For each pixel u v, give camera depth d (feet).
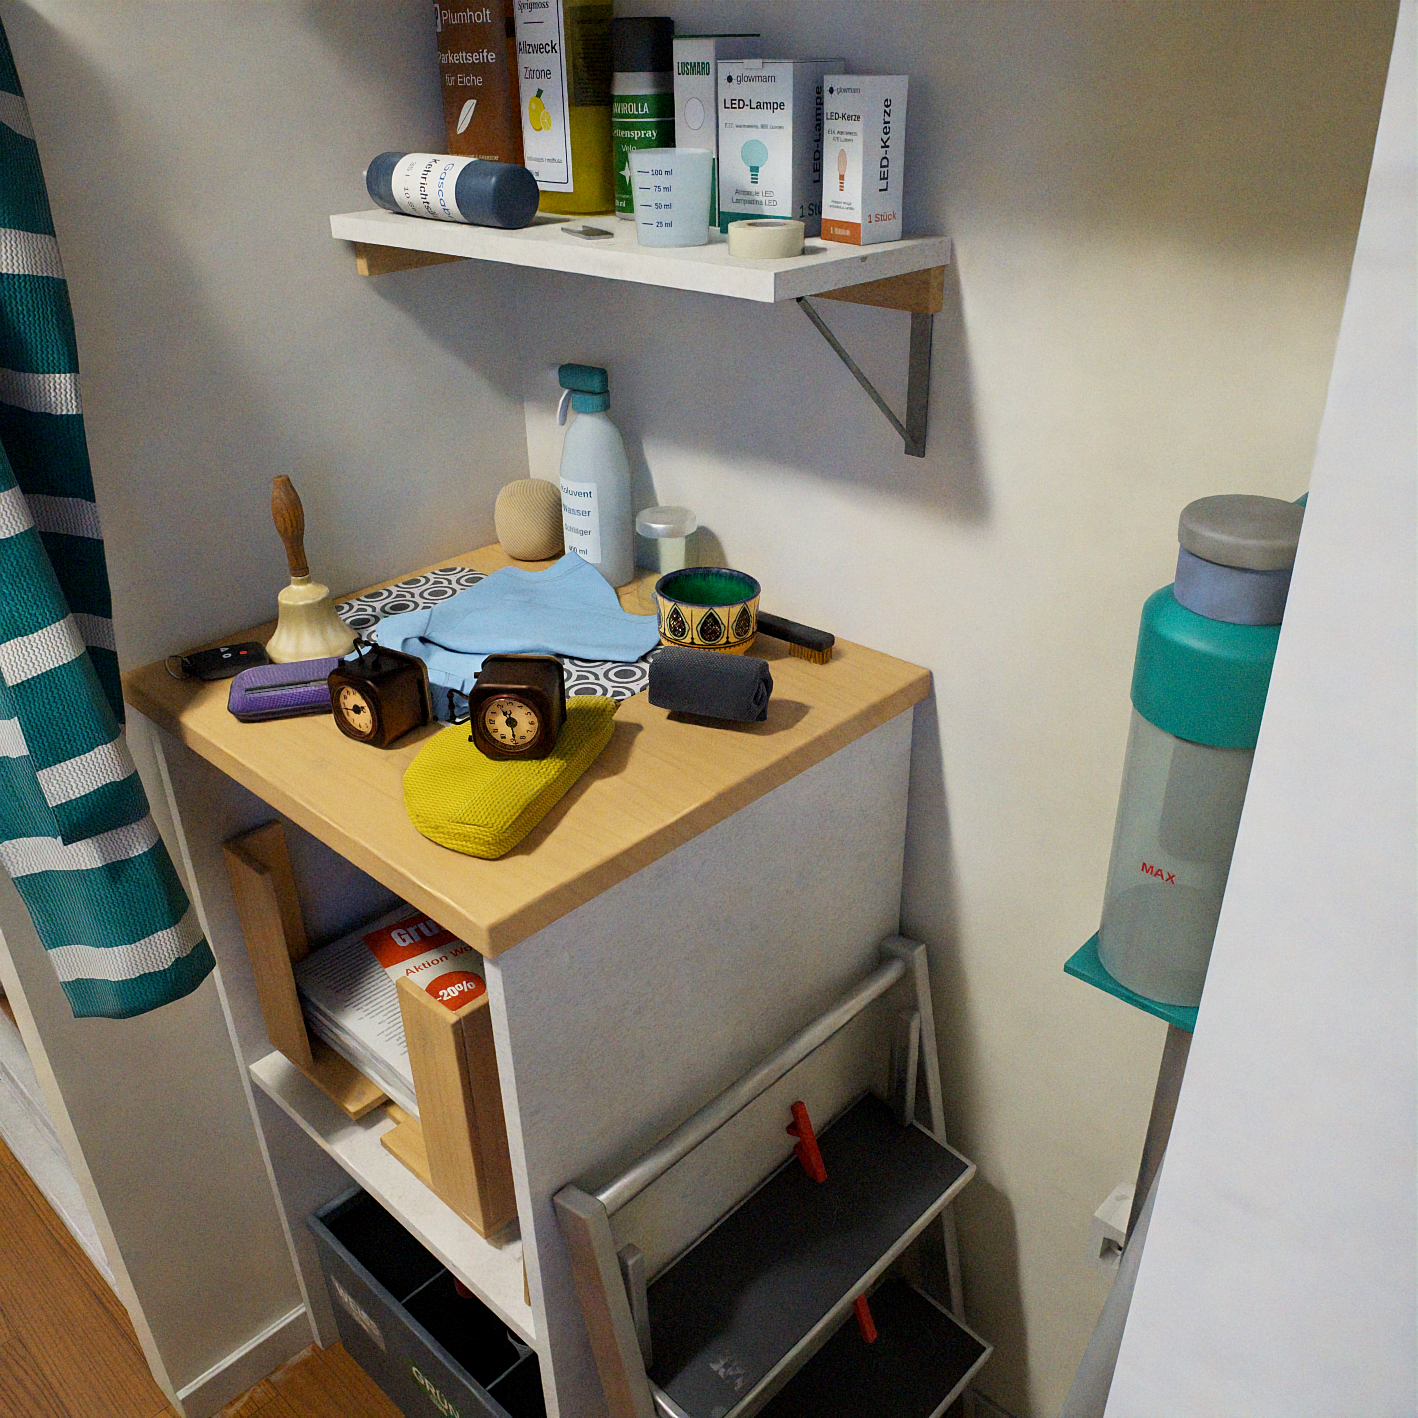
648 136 3.259
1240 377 2.678
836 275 2.758
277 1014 4.102
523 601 3.947
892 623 3.600
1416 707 0.644
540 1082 2.888
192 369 3.501
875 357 3.313
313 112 3.515
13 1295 5.221
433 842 2.832
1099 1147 3.766
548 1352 3.288
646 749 3.182
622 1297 3.089
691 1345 3.354
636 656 3.584
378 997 4.020
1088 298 2.850
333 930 4.370
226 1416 4.751
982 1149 4.133
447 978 4.092
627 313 3.888
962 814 3.674
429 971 4.123
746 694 3.142
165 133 3.243
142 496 3.511
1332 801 0.695
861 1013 3.963
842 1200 3.771
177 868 3.964
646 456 4.060
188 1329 4.583
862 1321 3.926
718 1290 3.494
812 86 2.896
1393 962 0.702
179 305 3.417
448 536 4.339
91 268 3.218
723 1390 3.258
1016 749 3.454
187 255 3.389
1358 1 2.269
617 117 3.266
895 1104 4.004
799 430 3.582
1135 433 2.890
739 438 3.752
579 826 2.880
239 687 3.381
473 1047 3.261
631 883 2.903
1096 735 3.258
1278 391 2.633
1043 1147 3.932
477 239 3.224
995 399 3.111
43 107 3.012
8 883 3.569
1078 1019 3.644
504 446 4.393
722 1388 3.262
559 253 3.032
